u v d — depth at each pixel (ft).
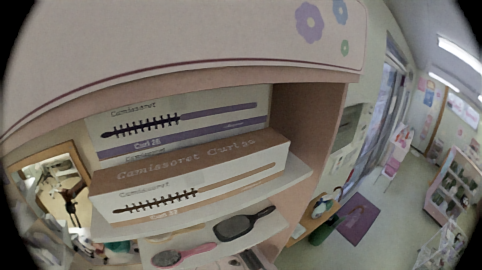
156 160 0.797
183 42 0.298
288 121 1.375
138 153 0.857
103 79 0.238
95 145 0.686
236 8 0.309
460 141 4.610
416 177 7.239
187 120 0.941
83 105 0.245
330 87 0.930
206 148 0.922
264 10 0.340
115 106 0.299
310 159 1.230
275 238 2.025
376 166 8.923
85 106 0.250
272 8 0.345
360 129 3.110
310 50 0.470
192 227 1.514
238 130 1.177
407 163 8.825
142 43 0.254
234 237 1.455
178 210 0.816
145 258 1.083
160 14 0.241
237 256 2.560
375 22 1.964
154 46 0.271
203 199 0.873
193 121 0.963
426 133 8.287
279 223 1.653
